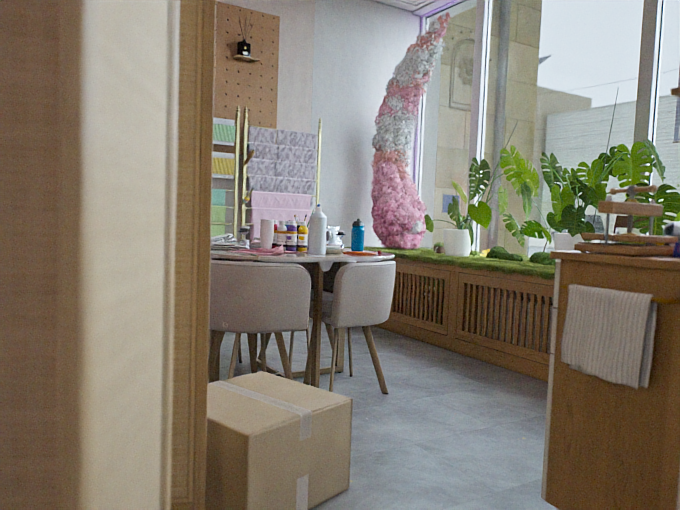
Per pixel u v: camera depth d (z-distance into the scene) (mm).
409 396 2976
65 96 567
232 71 4749
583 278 1630
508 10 6241
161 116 917
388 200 5158
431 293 4262
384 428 2503
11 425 1002
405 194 5148
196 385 1534
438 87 5960
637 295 1426
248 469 1562
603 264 1575
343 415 1874
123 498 775
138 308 819
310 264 3662
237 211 4907
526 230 4053
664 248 1586
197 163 1495
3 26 953
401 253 4646
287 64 5045
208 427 1671
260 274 2493
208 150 1496
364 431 2458
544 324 3367
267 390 1944
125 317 758
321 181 5316
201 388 1538
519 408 2848
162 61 912
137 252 805
